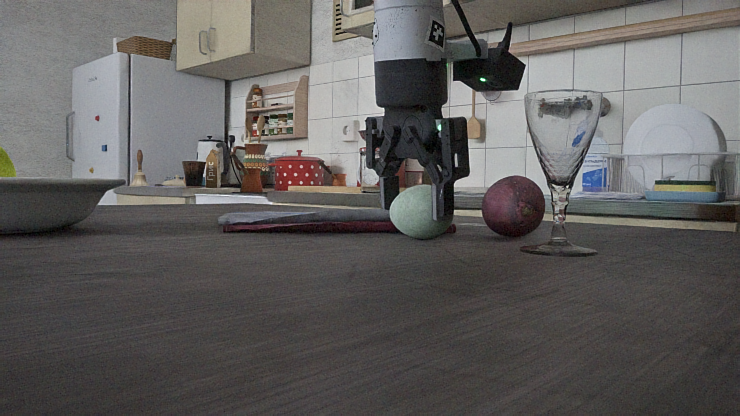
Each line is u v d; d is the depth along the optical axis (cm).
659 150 120.1
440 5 56.5
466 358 19.4
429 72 56.2
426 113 57.0
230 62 247.2
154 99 261.9
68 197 61.1
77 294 28.8
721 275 39.1
